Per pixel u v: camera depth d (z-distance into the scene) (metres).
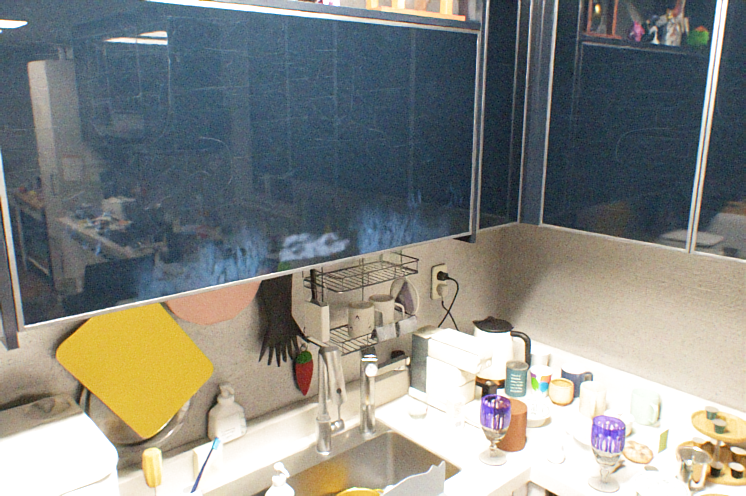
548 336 2.356
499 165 1.819
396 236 1.592
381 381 2.065
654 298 2.020
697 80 1.505
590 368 2.170
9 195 0.997
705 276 1.889
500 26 1.709
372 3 1.572
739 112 1.447
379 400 2.076
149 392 1.544
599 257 2.145
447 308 2.320
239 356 1.749
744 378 1.850
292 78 1.303
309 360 1.886
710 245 1.541
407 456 1.914
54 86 1.011
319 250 1.435
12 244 1.012
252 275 1.327
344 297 1.970
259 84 1.255
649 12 1.565
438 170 1.651
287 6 1.263
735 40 1.430
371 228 1.530
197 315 1.577
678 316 1.970
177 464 1.611
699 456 1.673
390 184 1.545
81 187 1.067
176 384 1.591
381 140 1.499
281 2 1.252
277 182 1.326
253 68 1.240
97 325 1.424
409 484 1.523
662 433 1.798
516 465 1.748
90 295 1.110
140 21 1.081
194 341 1.646
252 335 1.765
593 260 2.164
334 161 1.416
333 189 1.429
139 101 1.105
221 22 1.178
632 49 1.612
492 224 1.849
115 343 1.461
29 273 1.037
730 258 1.510
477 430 1.930
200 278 1.248
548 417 2.009
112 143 1.087
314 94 1.347
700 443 1.795
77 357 1.406
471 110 1.694
